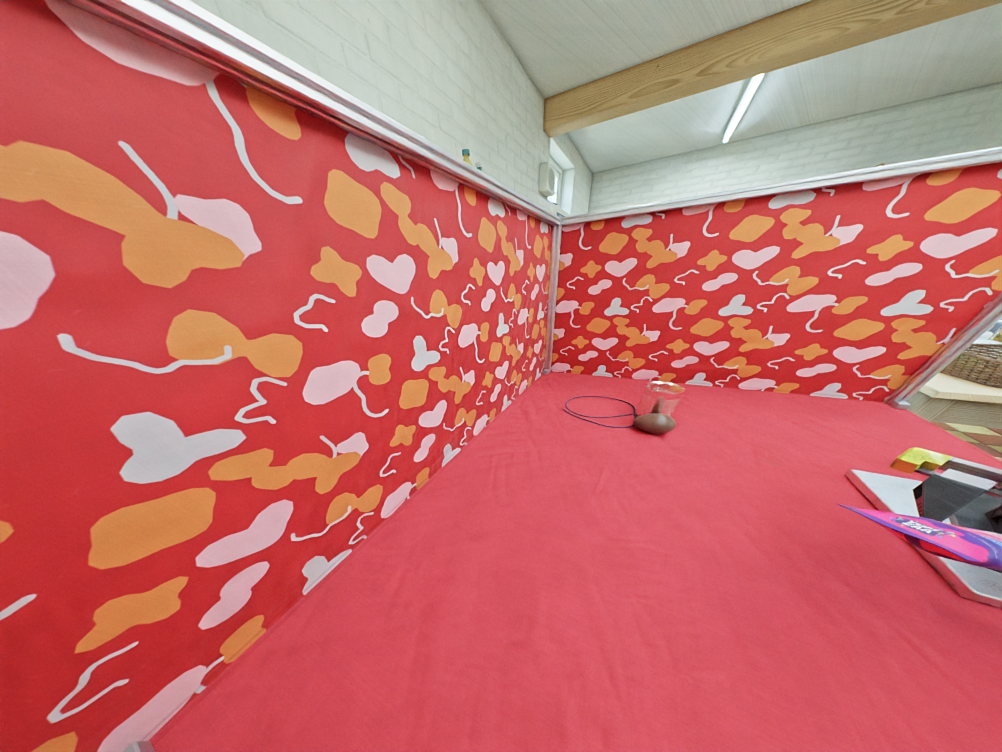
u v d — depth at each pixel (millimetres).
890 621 259
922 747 192
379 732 213
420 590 310
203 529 213
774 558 321
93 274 144
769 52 1339
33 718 163
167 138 154
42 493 147
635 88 1588
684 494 420
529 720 214
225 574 235
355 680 242
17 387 133
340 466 312
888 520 203
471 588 309
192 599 218
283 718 223
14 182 121
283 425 247
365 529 374
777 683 225
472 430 594
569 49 1404
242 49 161
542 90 1698
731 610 275
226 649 251
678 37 1373
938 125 2090
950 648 239
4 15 112
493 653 254
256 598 264
